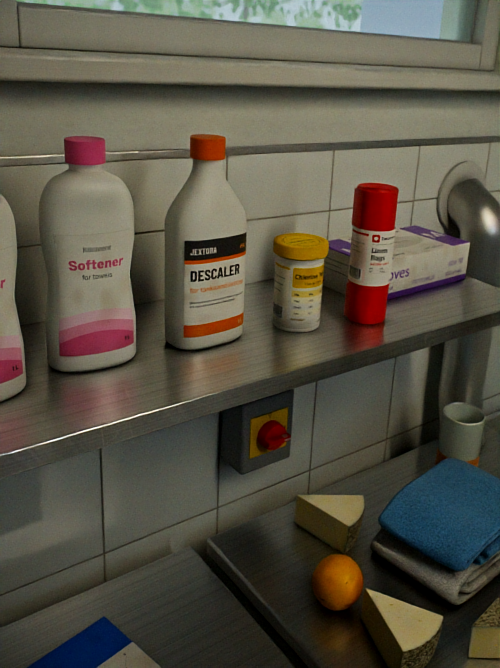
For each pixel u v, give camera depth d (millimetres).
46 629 930
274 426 1100
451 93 1268
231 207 819
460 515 1066
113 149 900
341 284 1070
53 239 718
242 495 1222
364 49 1221
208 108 969
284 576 1052
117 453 1032
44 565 1009
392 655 895
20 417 677
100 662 880
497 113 1367
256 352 854
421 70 1164
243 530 1143
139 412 701
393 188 930
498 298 1105
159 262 984
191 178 805
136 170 922
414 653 876
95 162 719
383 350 905
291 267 891
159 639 927
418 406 1475
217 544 1107
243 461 1107
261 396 793
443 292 1114
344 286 1066
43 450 641
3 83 796
